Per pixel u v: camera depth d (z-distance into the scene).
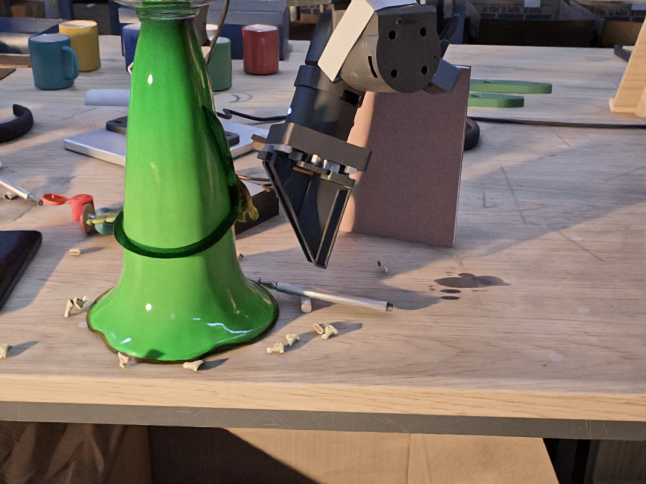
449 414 0.621
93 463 1.043
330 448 1.281
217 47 1.513
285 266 0.792
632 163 1.095
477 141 1.143
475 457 1.036
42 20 1.964
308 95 0.676
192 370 0.626
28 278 0.758
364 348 0.660
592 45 3.873
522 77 1.711
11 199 0.933
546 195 0.980
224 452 1.285
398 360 0.645
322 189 0.694
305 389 0.614
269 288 0.722
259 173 1.029
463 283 0.766
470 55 1.902
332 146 0.655
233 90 1.562
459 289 0.756
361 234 0.864
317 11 4.329
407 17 0.610
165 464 1.296
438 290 0.753
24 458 0.985
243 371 0.626
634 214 0.931
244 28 1.674
